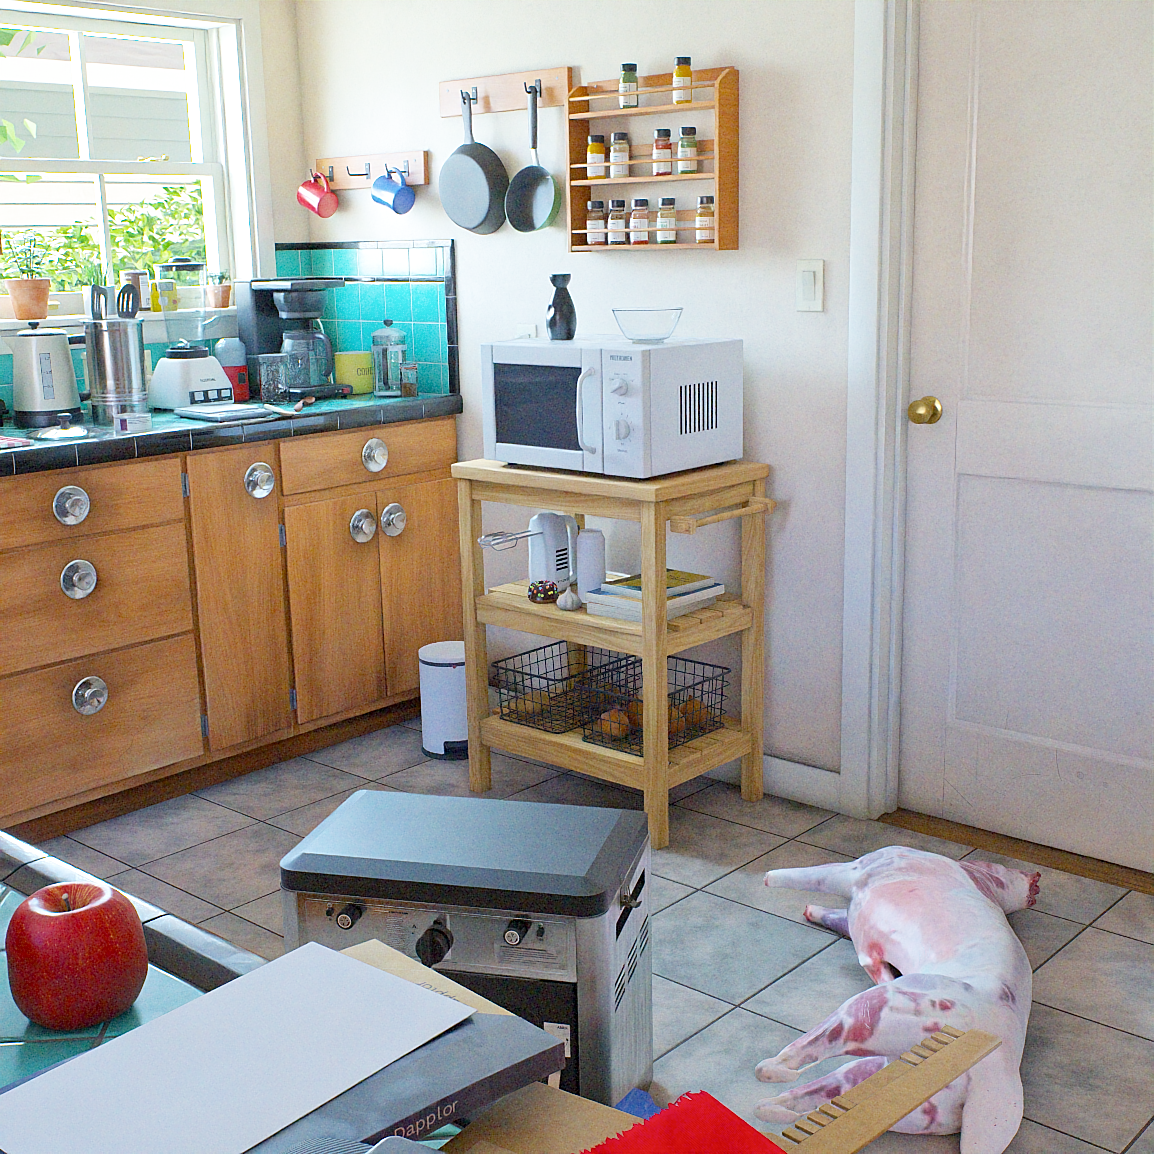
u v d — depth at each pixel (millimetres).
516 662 4189
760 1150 587
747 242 3426
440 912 2089
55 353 3622
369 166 4191
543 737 3524
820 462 3403
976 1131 2176
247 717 3754
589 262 3749
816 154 3266
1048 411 3107
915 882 2696
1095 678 3159
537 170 3771
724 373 3350
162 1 3972
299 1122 592
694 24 3414
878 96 3126
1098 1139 2244
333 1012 674
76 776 3413
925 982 2315
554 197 3708
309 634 3867
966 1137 2175
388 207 4072
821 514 3426
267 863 3313
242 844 3422
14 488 3208
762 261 3408
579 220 3687
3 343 3769
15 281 3780
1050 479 3132
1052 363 3096
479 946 2087
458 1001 686
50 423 3628
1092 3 2911
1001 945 2456
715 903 3065
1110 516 3073
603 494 3237
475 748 3682
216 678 3667
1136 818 3141
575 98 3588
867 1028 2242
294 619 3824
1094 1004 2634
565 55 3680
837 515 3398
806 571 3482
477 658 3627
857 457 3317
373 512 3975
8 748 3278
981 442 3220
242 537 3669
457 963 2101
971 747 3372
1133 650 3092
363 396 4196
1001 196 3104
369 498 3958
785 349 3410
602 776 3419
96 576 3377
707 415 3323
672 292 3594
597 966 2059
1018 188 3077
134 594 3463
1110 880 3126
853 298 3251
